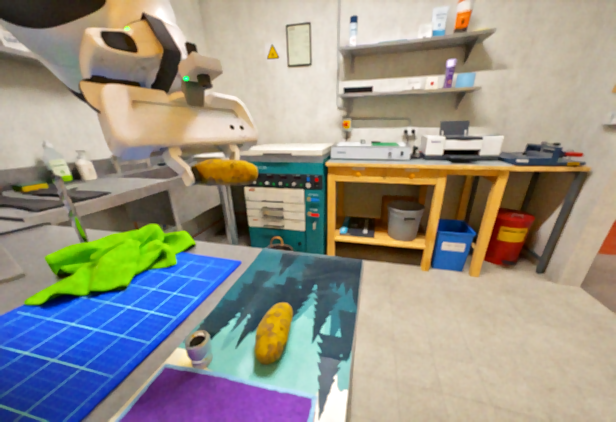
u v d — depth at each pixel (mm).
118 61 276
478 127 2154
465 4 1755
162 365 321
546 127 2043
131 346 348
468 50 1944
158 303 430
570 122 1907
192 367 310
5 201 1027
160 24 296
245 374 305
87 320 398
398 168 1822
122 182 1388
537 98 1991
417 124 2264
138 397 282
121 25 294
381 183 2548
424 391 1155
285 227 2190
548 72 1923
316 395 279
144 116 277
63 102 1425
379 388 1170
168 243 637
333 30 2163
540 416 1070
